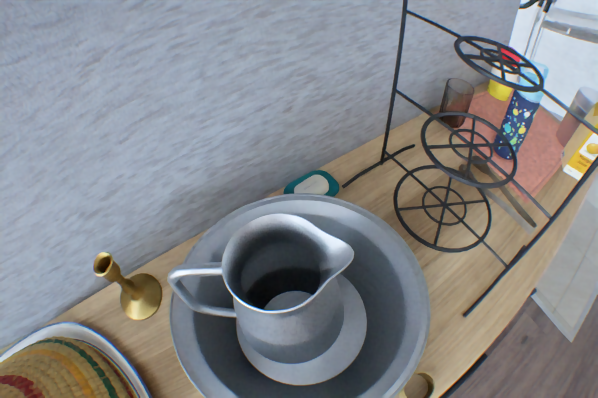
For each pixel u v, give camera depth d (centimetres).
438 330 41.1
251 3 31.7
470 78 74.9
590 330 101.8
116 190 37.2
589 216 141.1
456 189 56.8
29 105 22.2
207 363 32.8
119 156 34.4
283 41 38.1
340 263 26.5
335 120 55.1
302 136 52.9
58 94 23.9
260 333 28.6
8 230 27.8
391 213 54.0
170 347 40.4
